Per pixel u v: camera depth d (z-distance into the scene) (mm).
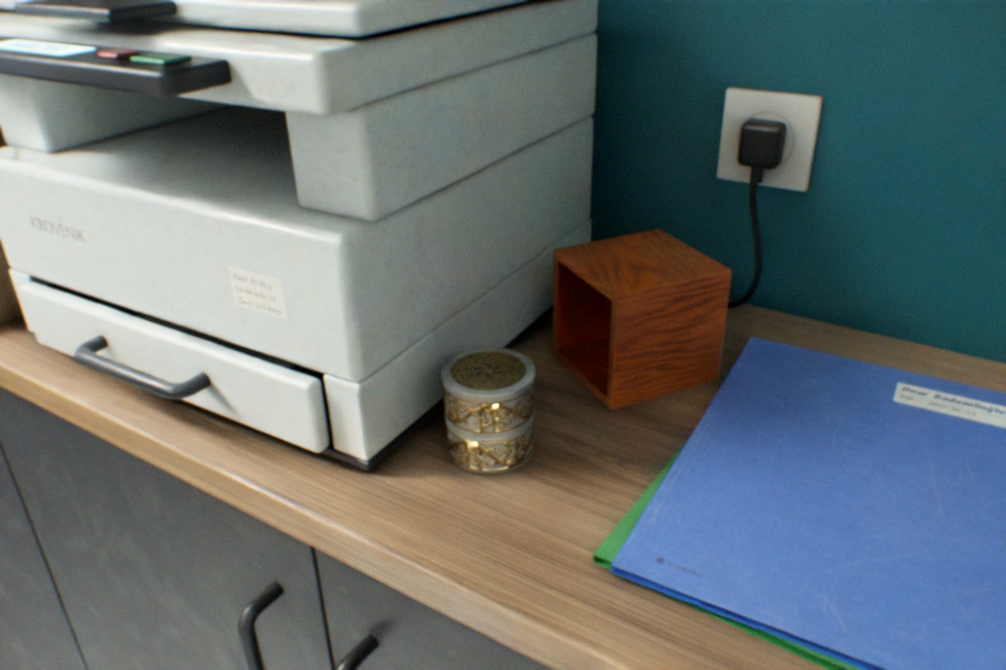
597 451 583
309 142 498
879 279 724
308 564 566
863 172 694
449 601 480
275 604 620
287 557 578
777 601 441
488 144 596
